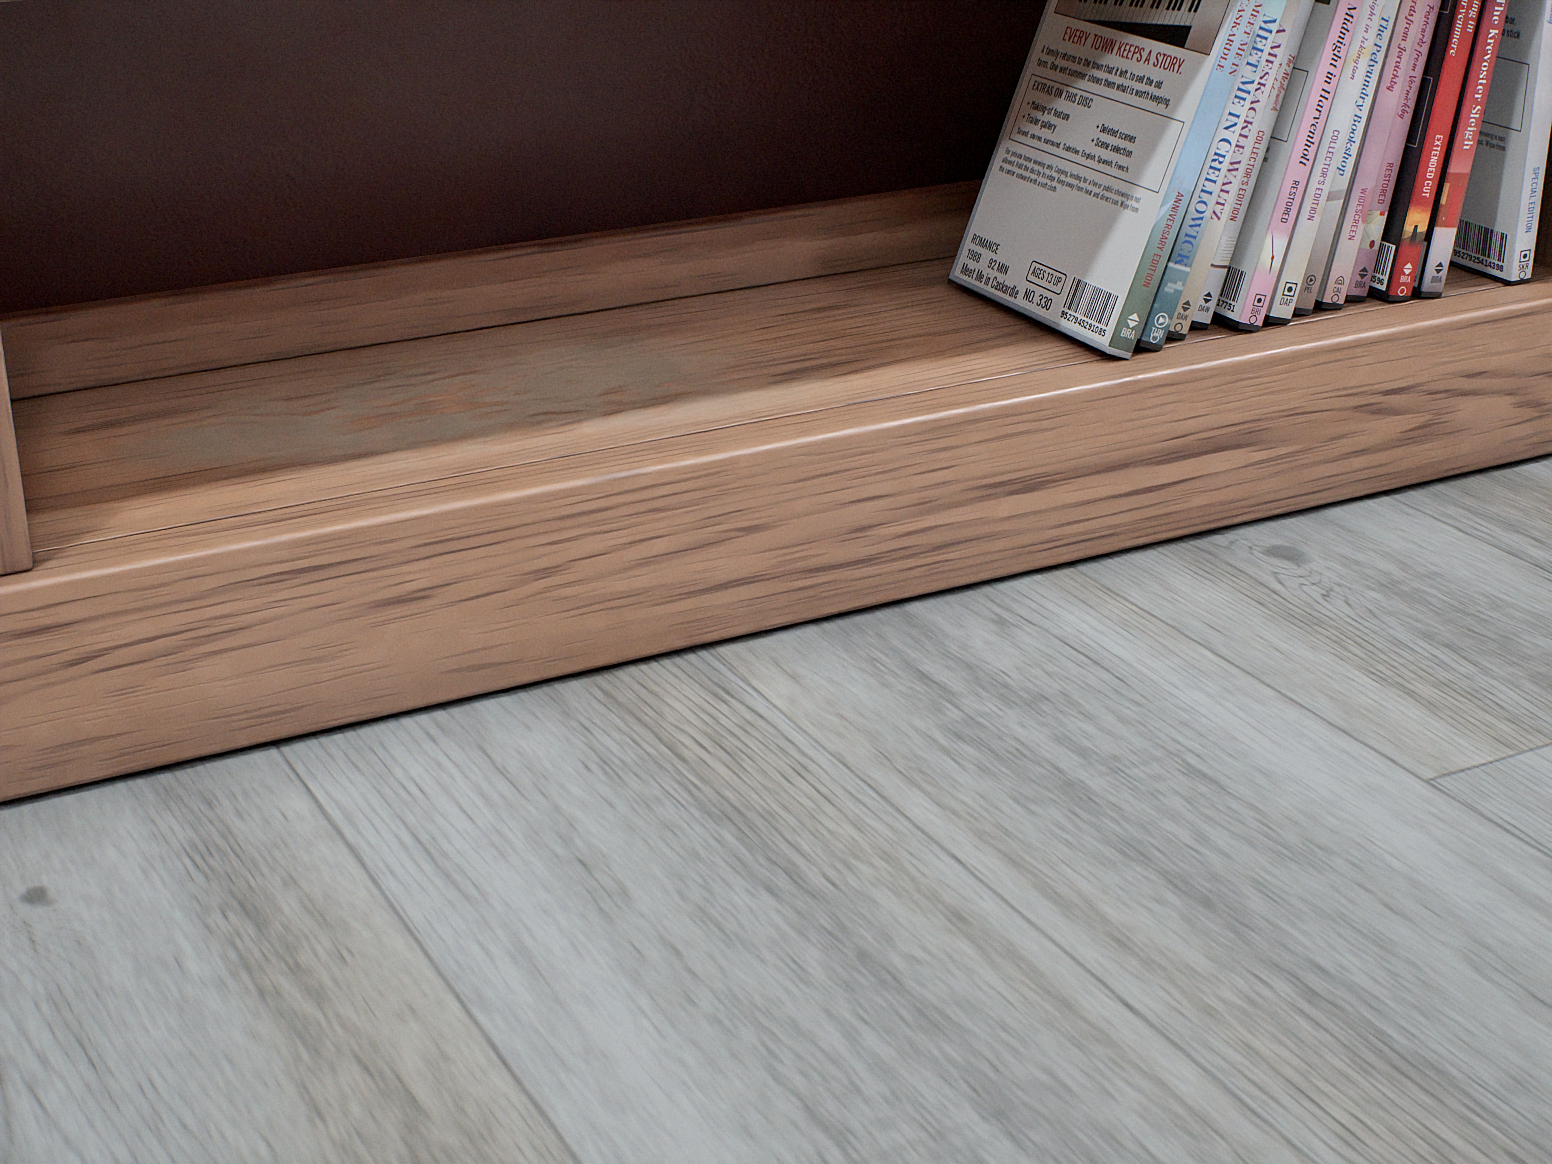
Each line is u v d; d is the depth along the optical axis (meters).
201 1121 0.678
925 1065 0.702
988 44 1.295
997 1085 0.693
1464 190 1.115
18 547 0.823
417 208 1.170
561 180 1.202
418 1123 0.677
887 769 0.874
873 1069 0.701
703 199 1.245
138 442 0.950
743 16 1.218
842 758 0.882
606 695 0.931
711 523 0.946
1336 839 0.826
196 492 0.899
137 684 0.852
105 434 0.959
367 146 1.147
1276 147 1.064
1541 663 0.957
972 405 0.991
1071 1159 0.661
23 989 0.740
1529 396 1.148
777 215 1.142
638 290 1.120
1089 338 1.050
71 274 1.100
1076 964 0.753
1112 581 1.034
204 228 1.122
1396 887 0.796
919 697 0.929
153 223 1.110
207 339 1.027
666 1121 0.677
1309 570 1.045
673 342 1.071
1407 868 0.808
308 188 1.140
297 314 1.043
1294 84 1.057
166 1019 0.725
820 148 1.268
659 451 0.940
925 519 0.997
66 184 1.084
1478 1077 0.696
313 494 0.897
